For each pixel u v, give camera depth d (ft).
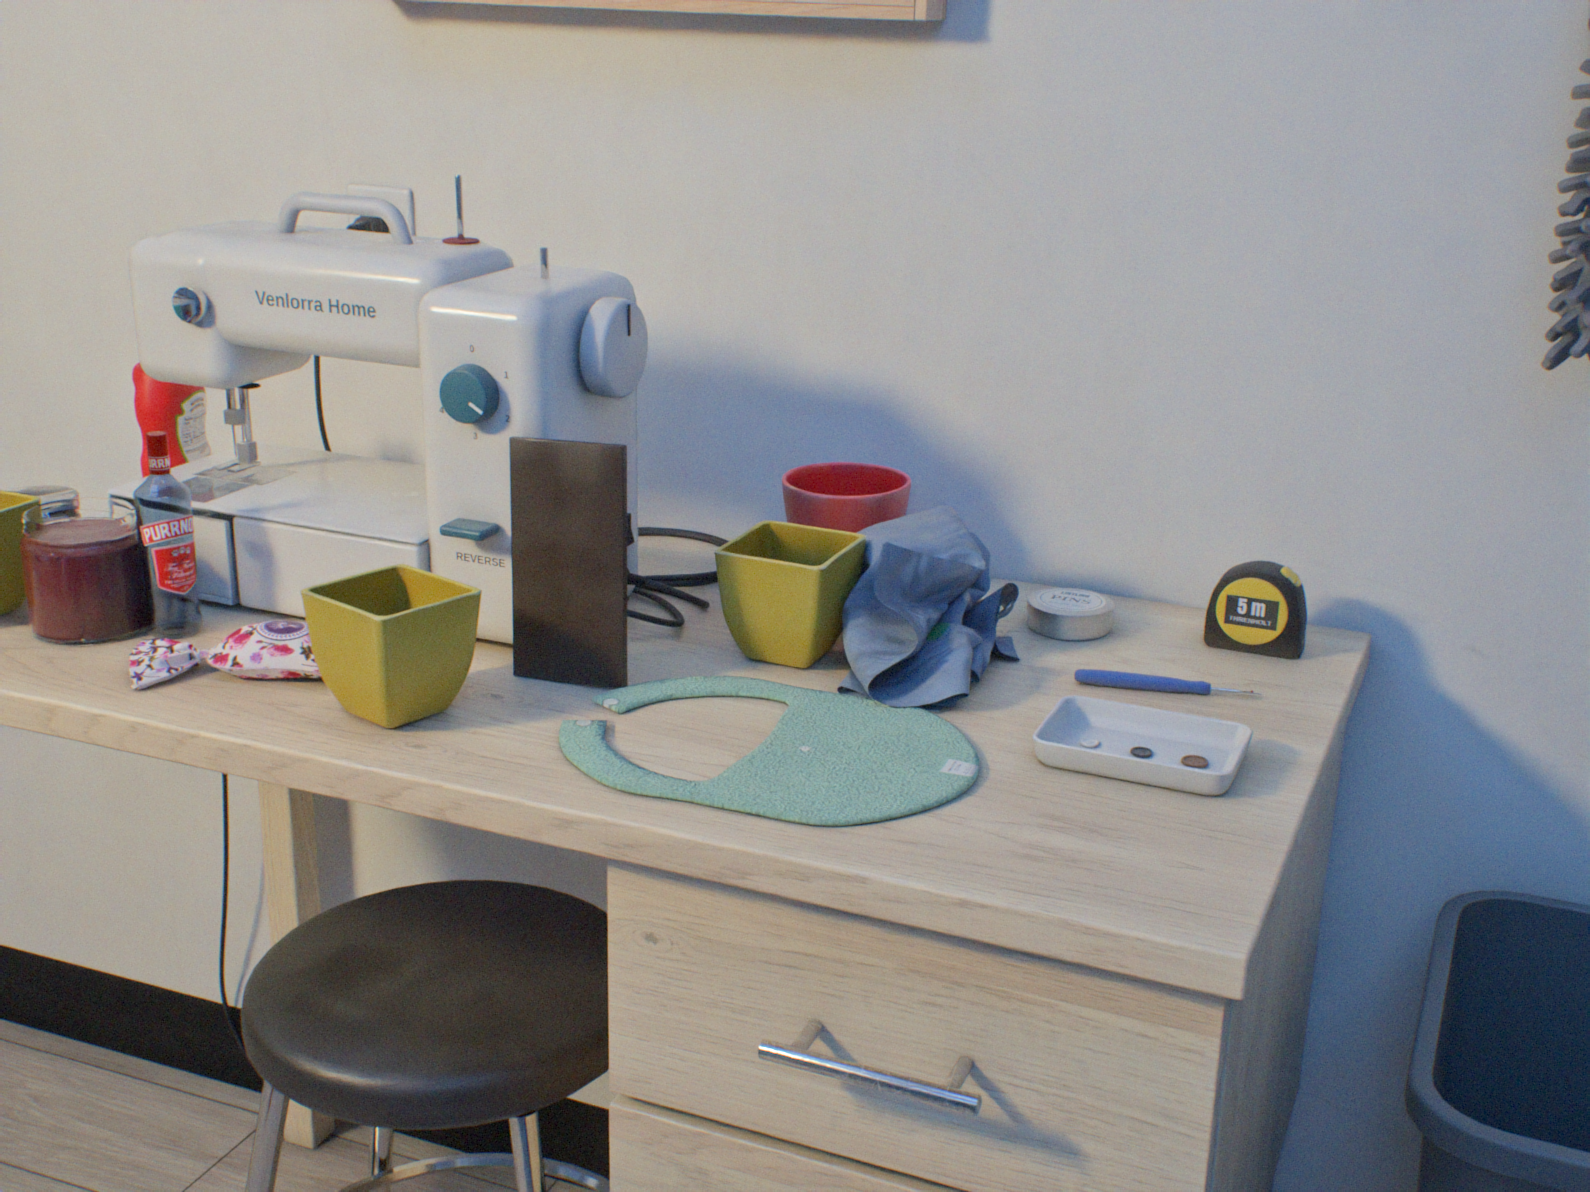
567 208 5.387
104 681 4.322
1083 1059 3.502
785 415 5.312
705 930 3.762
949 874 3.497
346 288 4.462
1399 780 4.928
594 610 4.289
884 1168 3.817
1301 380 4.711
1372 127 4.469
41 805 7.030
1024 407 5.021
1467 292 4.497
